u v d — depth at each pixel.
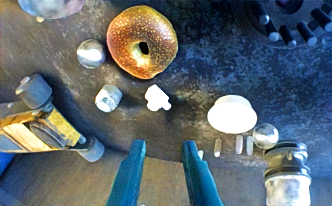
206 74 0.250
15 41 0.306
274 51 0.193
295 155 0.288
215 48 0.216
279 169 0.278
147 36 0.196
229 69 0.232
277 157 0.304
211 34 0.203
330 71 0.183
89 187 0.485
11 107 0.449
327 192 0.342
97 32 0.244
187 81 0.269
